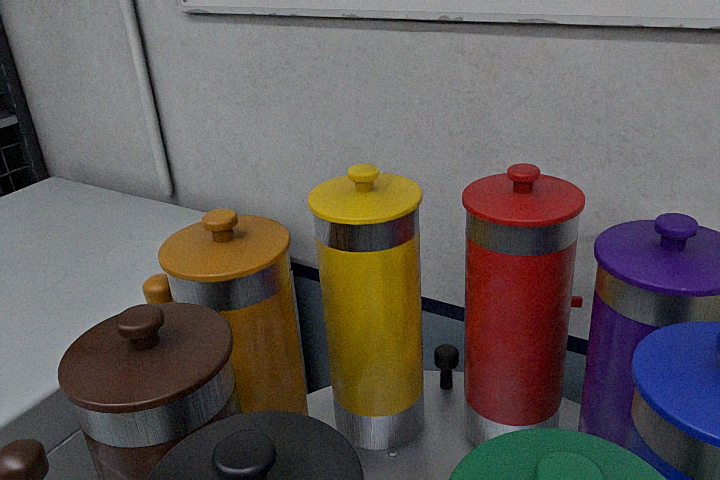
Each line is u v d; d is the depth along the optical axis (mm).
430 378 826
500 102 776
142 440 402
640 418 384
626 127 712
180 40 1008
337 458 335
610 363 519
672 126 687
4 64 1245
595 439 336
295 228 1050
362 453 722
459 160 839
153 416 395
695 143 682
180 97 1062
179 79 1045
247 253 539
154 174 1183
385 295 632
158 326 418
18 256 982
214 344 430
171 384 397
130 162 1205
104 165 1252
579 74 714
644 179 725
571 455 294
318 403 799
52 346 768
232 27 943
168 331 444
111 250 978
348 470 328
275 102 960
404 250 622
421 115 840
